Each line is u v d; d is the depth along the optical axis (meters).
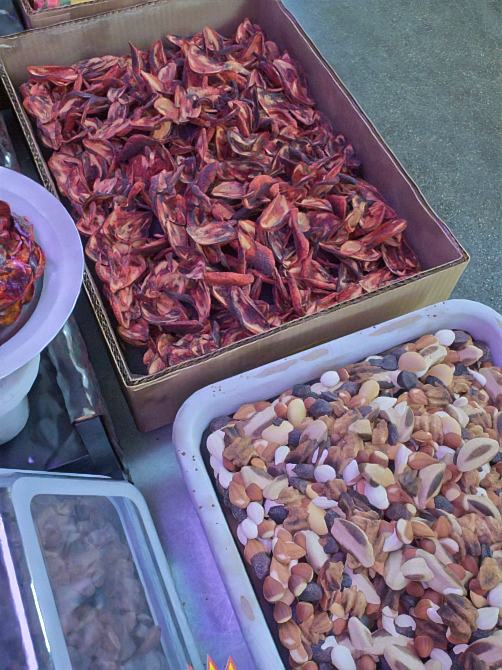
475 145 1.916
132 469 0.592
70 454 0.461
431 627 0.440
